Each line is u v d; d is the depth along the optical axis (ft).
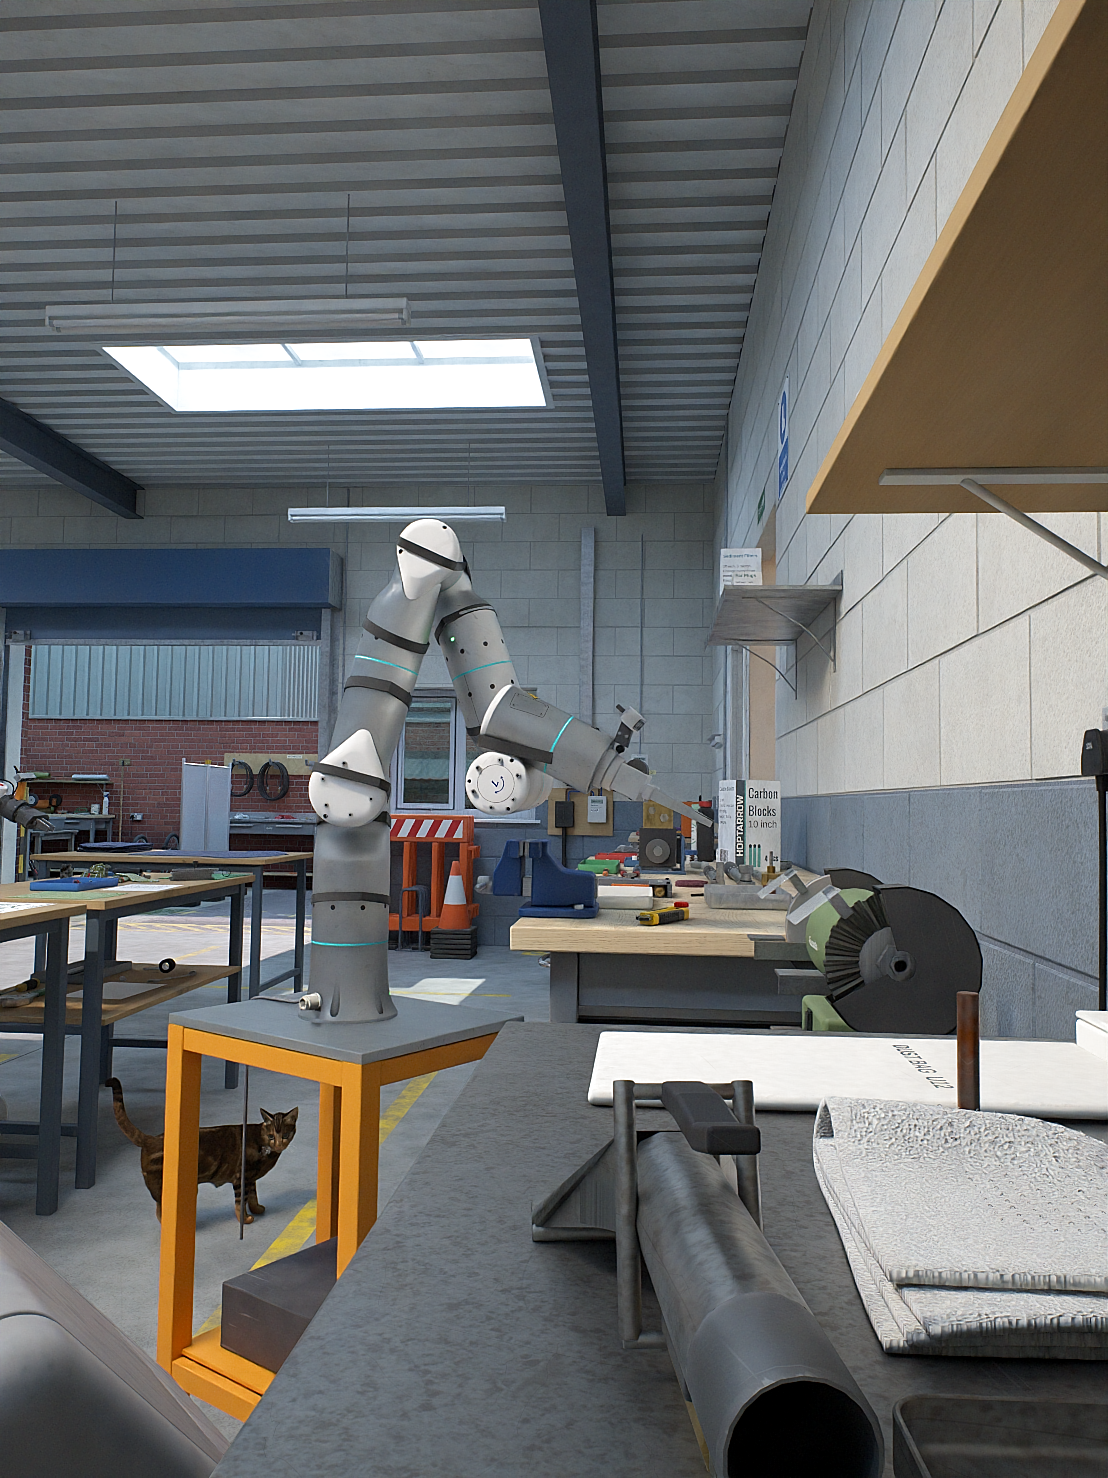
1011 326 1.916
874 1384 1.182
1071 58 1.233
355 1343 1.254
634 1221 1.239
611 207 15.334
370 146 14.135
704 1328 0.915
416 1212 1.658
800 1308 0.919
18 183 15.113
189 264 17.179
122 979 12.451
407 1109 12.902
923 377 2.148
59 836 40.262
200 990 20.743
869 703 8.149
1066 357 2.043
